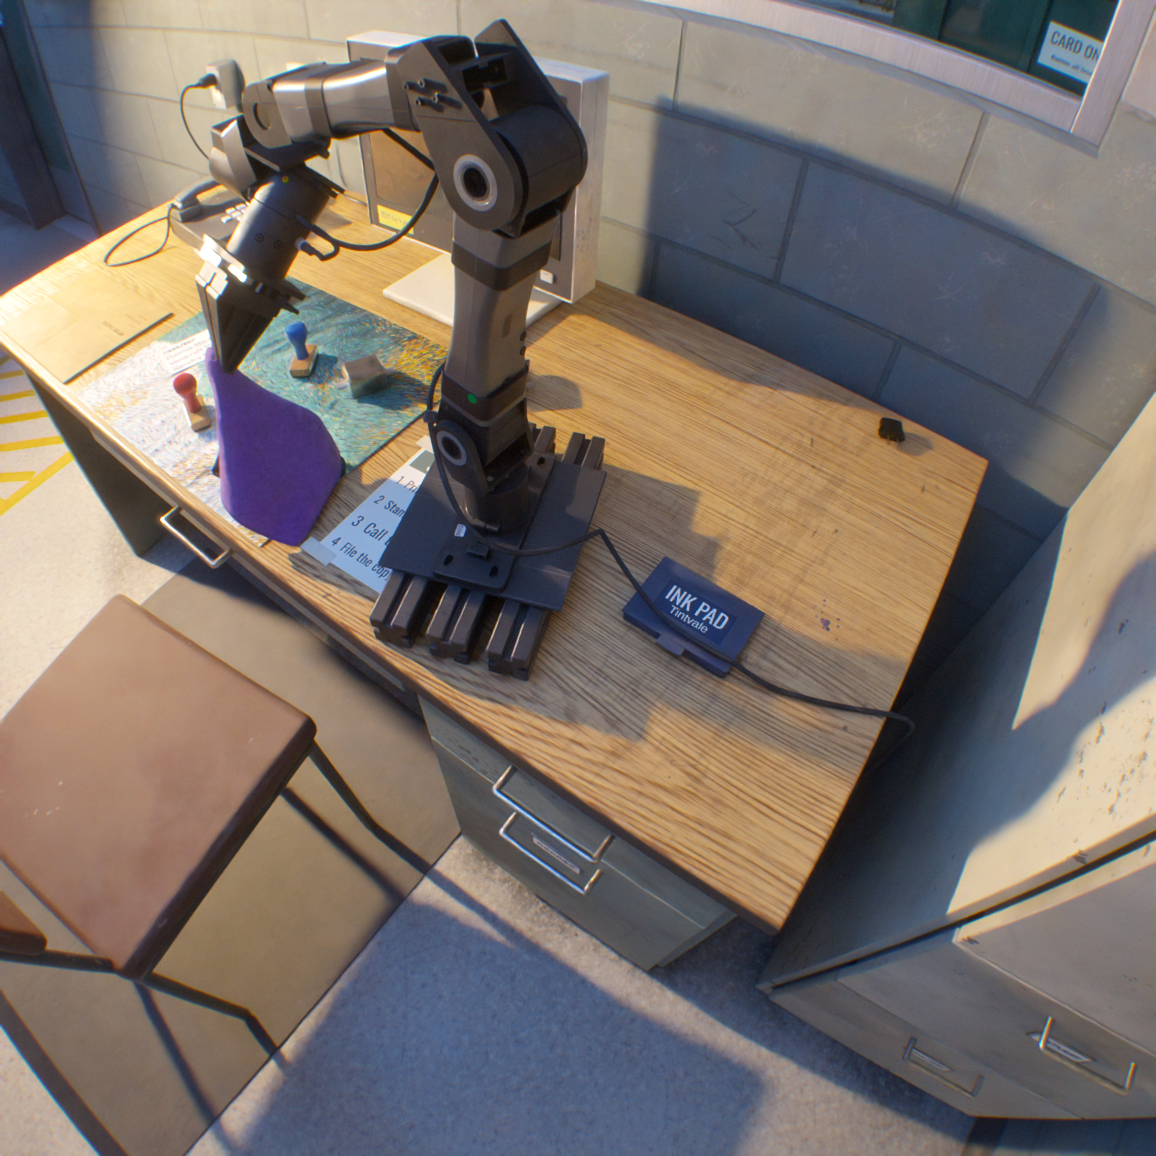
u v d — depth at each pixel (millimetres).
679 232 1047
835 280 947
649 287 1153
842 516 826
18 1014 1009
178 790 839
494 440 632
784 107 820
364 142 950
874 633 727
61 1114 919
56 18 1591
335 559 760
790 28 797
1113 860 403
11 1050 970
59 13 1566
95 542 1687
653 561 774
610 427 901
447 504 750
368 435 875
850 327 981
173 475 826
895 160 782
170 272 1126
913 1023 779
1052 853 464
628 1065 1066
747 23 823
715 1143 986
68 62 1714
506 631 666
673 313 1065
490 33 408
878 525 820
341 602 727
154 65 1495
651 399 937
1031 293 783
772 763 638
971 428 960
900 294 900
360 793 1340
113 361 970
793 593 755
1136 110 568
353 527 787
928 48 715
